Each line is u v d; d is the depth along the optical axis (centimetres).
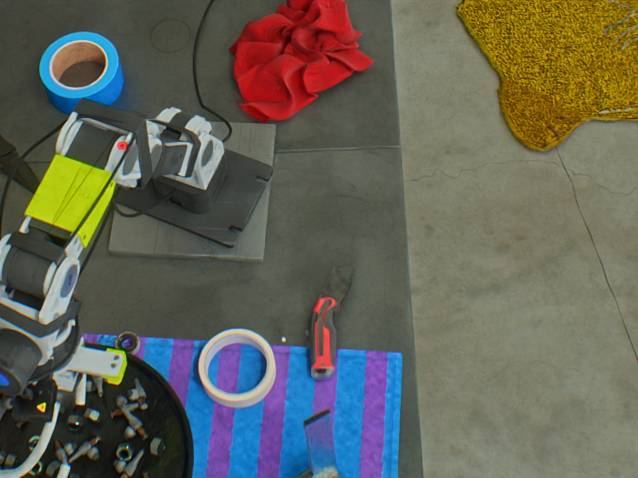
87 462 183.4
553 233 294.0
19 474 176.6
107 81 211.3
